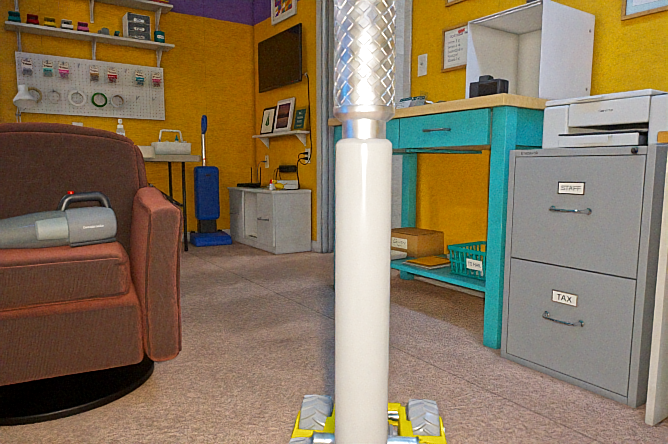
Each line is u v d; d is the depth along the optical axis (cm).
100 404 133.2
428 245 248.7
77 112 369.8
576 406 134.2
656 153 124.9
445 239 266.5
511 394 141.2
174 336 132.1
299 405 134.3
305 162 383.0
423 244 246.5
